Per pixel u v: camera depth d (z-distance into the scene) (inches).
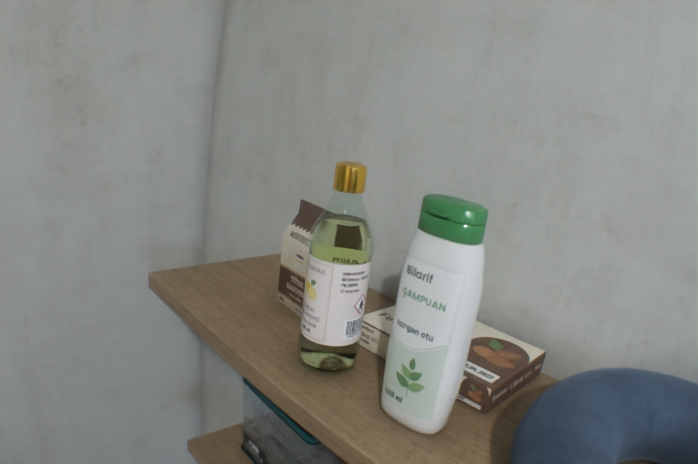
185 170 43.31
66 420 41.02
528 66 22.31
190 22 39.19
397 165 28.88
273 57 36.23
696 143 17.12
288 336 23.98
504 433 18.36
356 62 30.28
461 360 16.98
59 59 32.80
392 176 29.24
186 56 40.01
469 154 25.36
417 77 27.13
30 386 37.84
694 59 16.58
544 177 22.51
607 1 18.90
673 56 17.23
